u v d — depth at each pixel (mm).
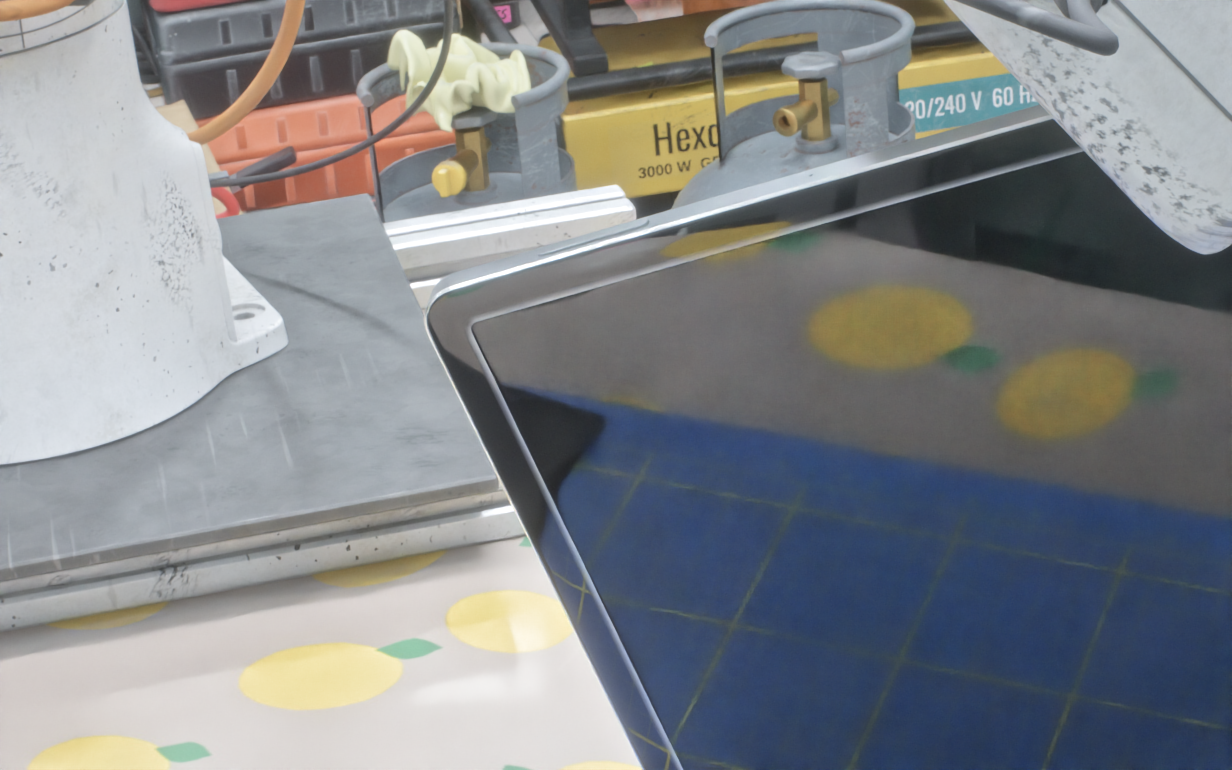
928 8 2979
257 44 2894
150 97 4227
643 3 3769
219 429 944
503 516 925
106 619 903
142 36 4410
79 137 914
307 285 1060
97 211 926
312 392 966
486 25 2955
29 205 910
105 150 925
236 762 813
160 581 904
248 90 1011
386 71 2463
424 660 860
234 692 852
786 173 2470
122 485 910
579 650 858
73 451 935
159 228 949
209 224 971
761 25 2545
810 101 2481
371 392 961
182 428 948
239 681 858
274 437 934
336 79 2934
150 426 949
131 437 945
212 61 2889
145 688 858
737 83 2809
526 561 915
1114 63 398
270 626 889
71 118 910
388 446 920
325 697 844
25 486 916
